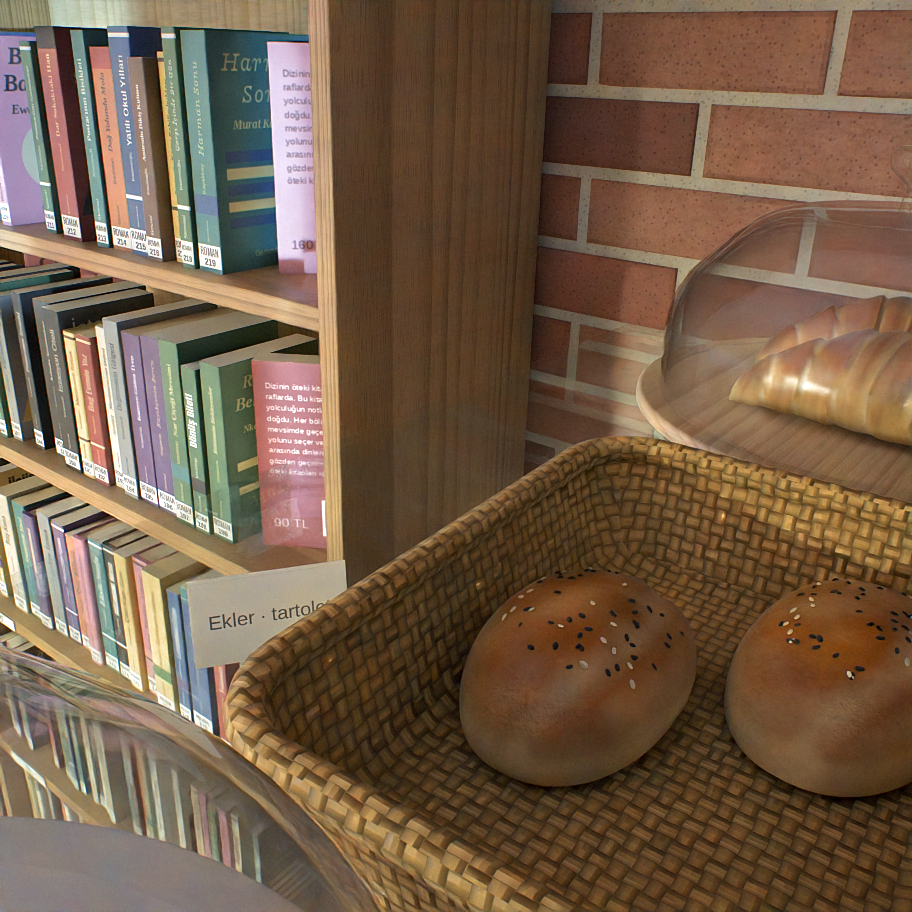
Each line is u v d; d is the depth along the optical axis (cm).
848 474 42.3
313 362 91.1
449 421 91.1
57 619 135.3
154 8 120.3
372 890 23.3
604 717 28.8
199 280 84.8
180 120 82.6
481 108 82.0
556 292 95.9
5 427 124.3
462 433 93.5
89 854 21.2
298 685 27.6
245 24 110.9
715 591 40.7
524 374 100.0
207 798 123.1
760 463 43.2
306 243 86.3
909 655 30.0
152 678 122.6
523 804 28.9
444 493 93.8
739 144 79.8
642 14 81.8
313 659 28.0
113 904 20.0
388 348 80.6
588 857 27.0
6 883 20.4
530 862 26.8
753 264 82.2
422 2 72.7
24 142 105.7
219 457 96.0
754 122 78.4
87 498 111.8
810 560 38.9
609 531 42.6
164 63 81.6
